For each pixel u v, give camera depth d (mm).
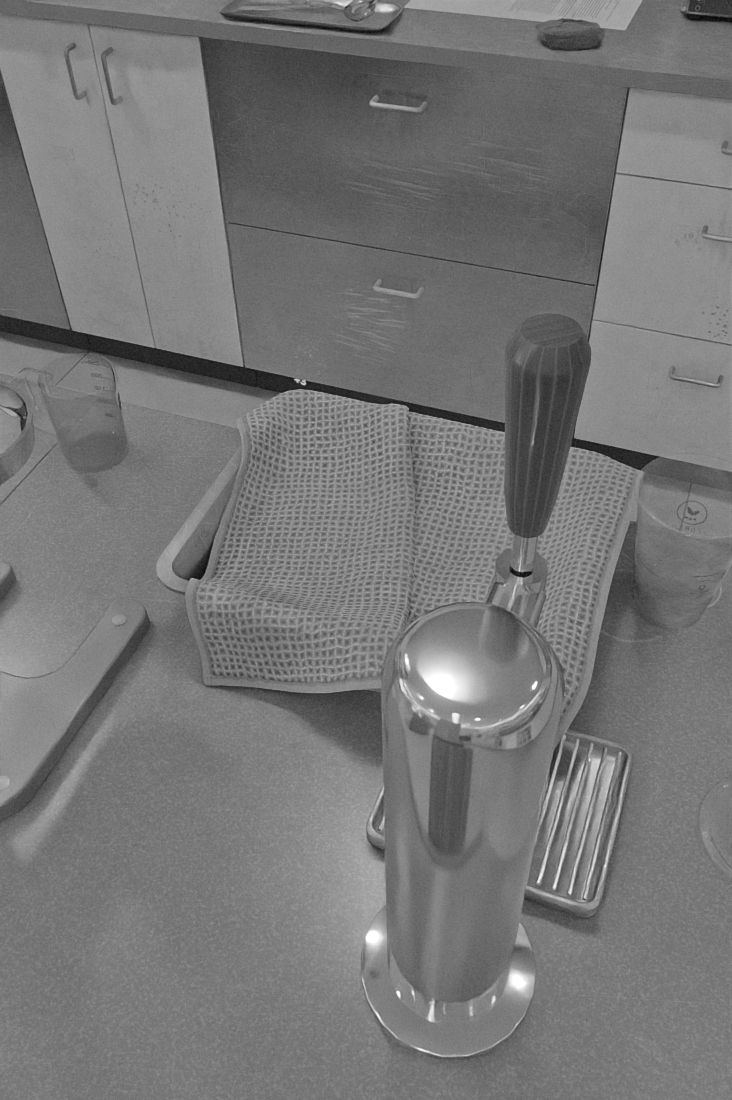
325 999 612
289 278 2221
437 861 451
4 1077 586
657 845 679
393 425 895
